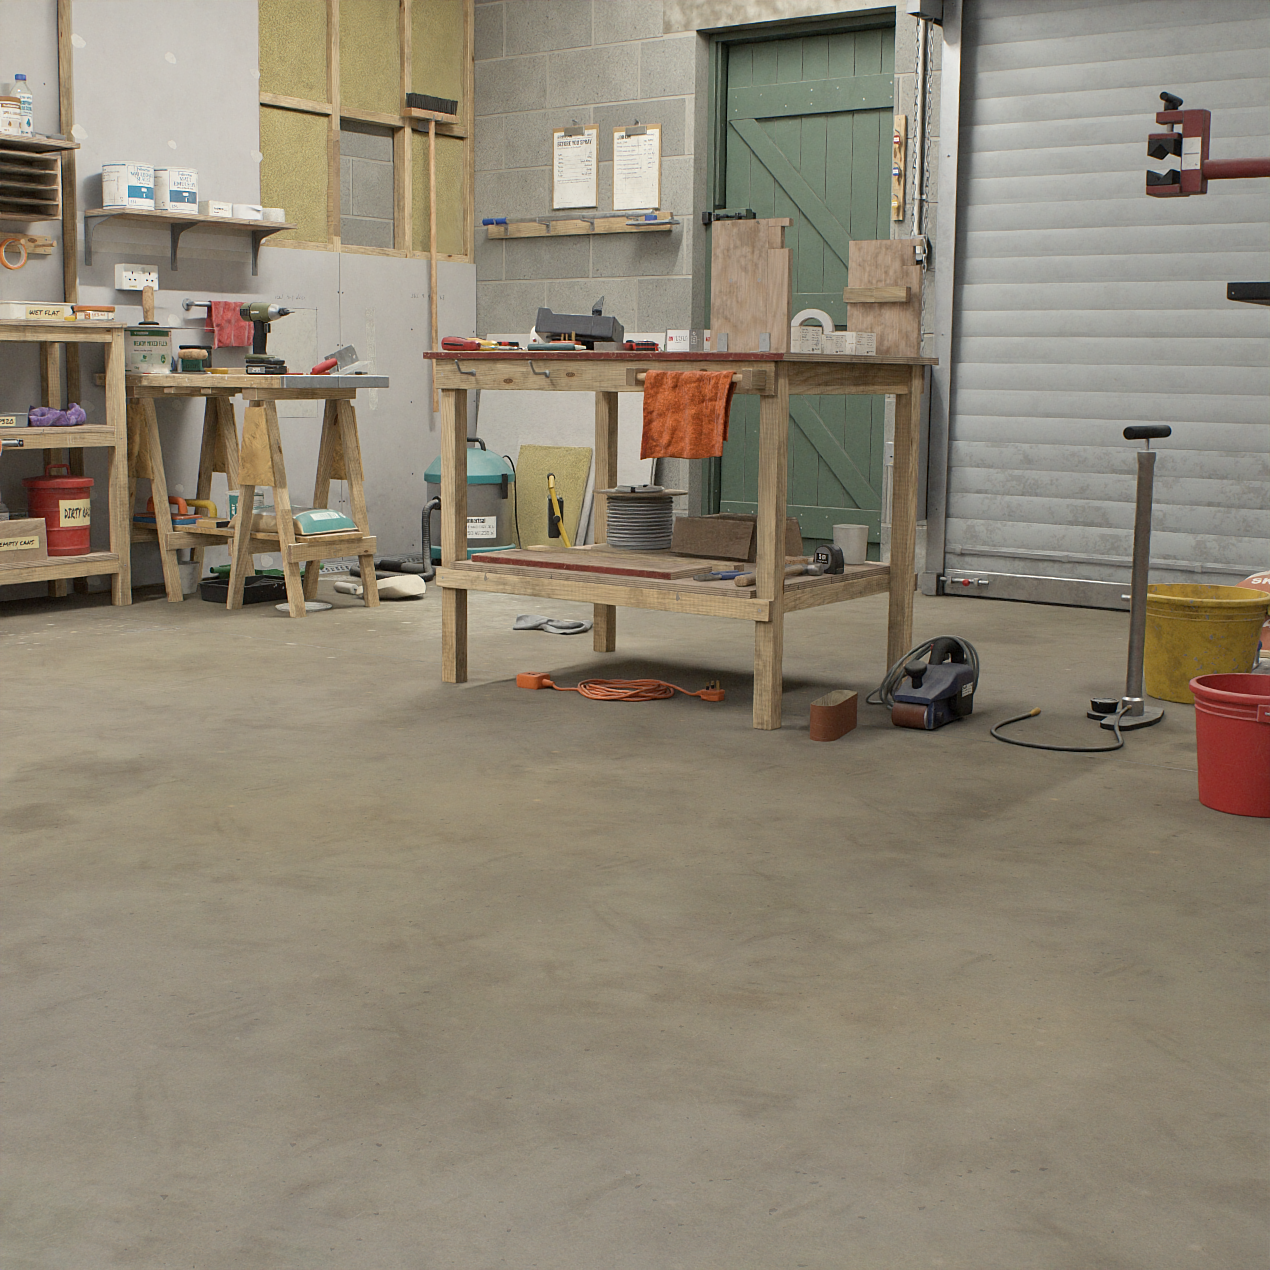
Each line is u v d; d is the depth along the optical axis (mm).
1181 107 5419
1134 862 2721
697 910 2458
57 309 5478
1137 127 5500
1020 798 3132
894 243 4081
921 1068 1900
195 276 6034
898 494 4145
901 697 3726
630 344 3859
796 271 6534
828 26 6240
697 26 6461
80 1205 1559
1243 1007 2089
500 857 2716
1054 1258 1485
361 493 5580
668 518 4469
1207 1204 1584
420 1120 1754
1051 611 5657
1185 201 5430
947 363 5922
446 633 4226
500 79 7036
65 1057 1898
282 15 6267
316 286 6502
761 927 2385
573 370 3882
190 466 6102
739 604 3695
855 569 4099
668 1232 1528
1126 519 5640
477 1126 1742
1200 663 4024
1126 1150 1697
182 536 5667
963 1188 1616
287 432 6459
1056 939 2343
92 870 2613
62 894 2491
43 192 5495
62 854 2697
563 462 6823
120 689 4096
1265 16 5244
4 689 4077
